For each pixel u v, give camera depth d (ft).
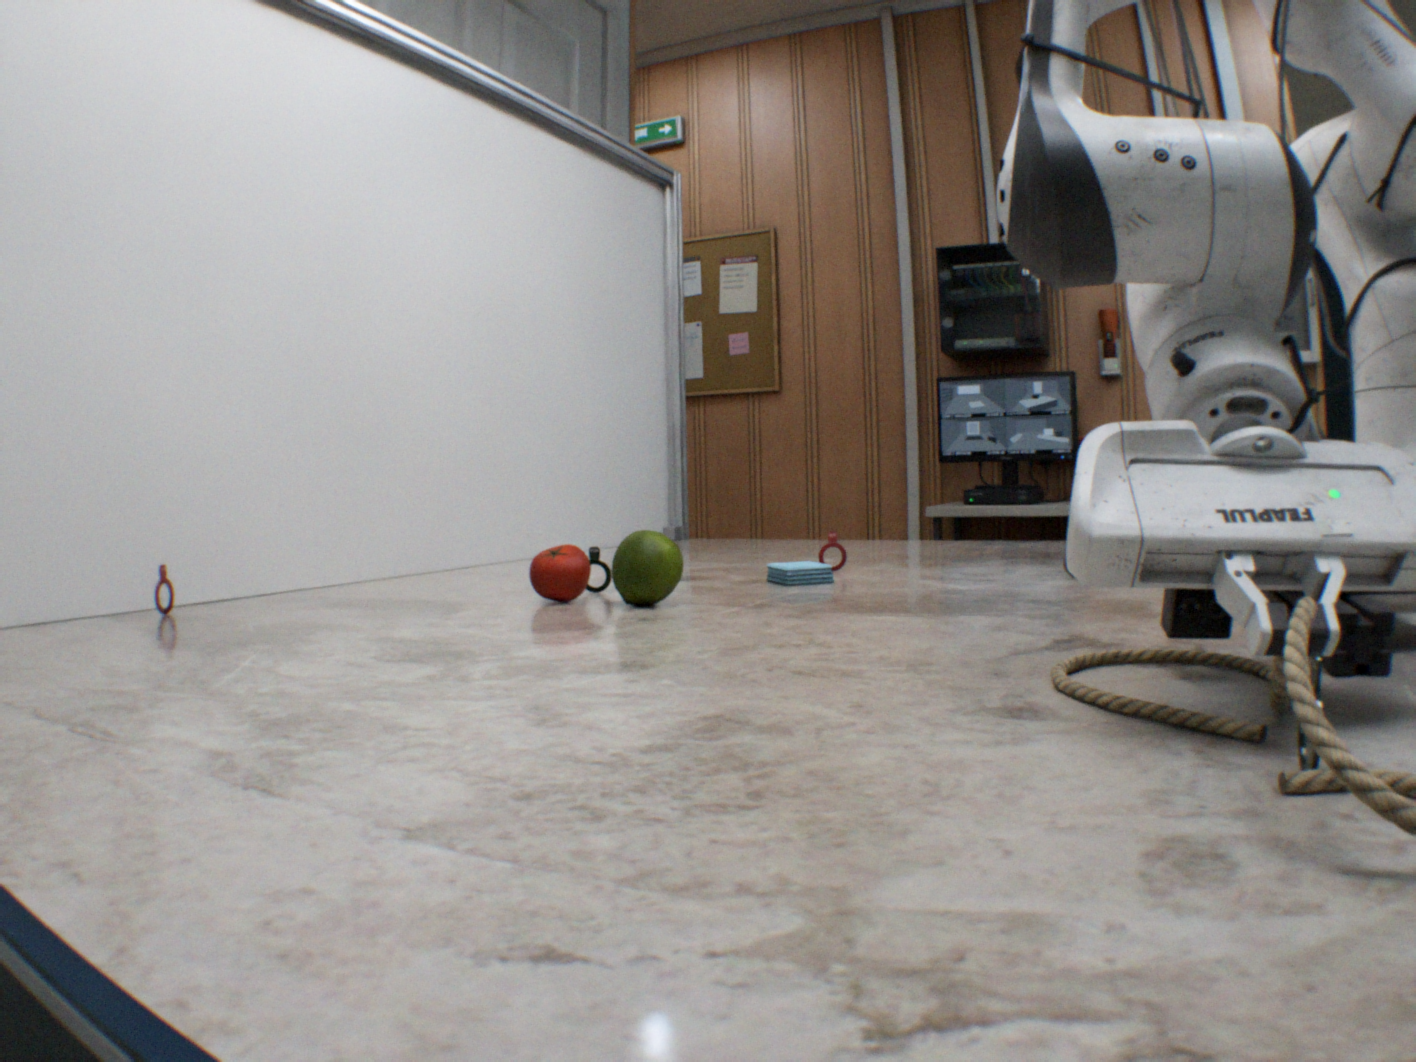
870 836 0.973
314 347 3.462
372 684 1.770
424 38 3.802
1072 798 1.037
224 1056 0.512
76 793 1.003
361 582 3.685
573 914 0.796
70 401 2.487
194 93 2.829
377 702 1.619
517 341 4.678
